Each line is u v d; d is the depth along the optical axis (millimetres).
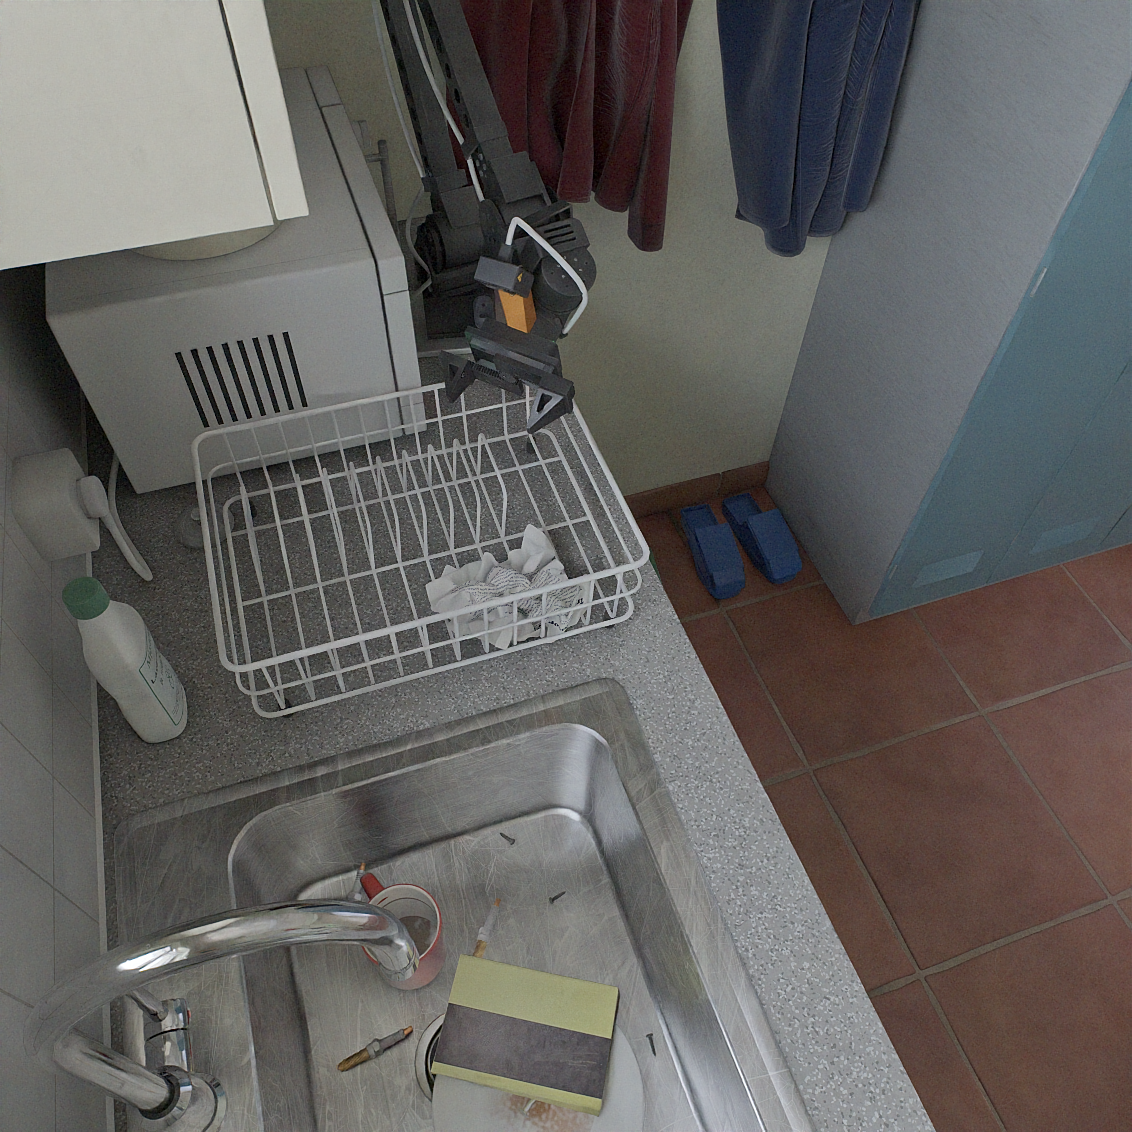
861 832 1819
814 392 2017
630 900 960
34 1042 477
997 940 1701
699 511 2286
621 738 927
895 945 1690
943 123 1445
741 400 2102
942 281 1537
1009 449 1674
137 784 890
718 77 1477
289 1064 839
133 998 658
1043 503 1881
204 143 464
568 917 987
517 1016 896
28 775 736
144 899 822
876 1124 729
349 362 1051
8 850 668
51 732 808
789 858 858
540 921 984
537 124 1339
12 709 739
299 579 1043
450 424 1200
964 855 1795
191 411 1032
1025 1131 1514
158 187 473
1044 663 2067
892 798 1864
